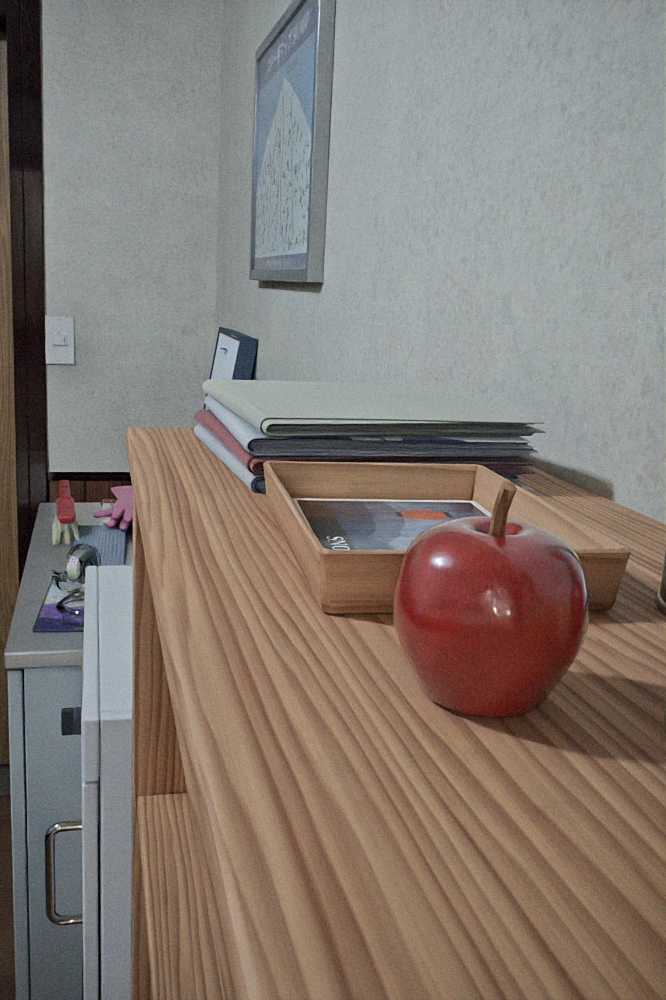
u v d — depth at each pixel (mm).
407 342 947
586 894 188
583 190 605
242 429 546
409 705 269
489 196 749
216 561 397
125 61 2266
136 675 768
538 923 178
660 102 523
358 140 1119
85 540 1831
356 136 1127
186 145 2340
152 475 563
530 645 246
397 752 241
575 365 616
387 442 548
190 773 240
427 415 556
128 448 673
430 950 169
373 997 157
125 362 2422
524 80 687
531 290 678
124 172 2320
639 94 543
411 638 259
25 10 2182
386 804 217
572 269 620
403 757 239
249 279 1773
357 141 1123
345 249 1179
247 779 224
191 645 305
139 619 759
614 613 357
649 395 534
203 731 247
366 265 1088
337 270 1218
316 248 1280
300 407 555
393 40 987
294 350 1482
